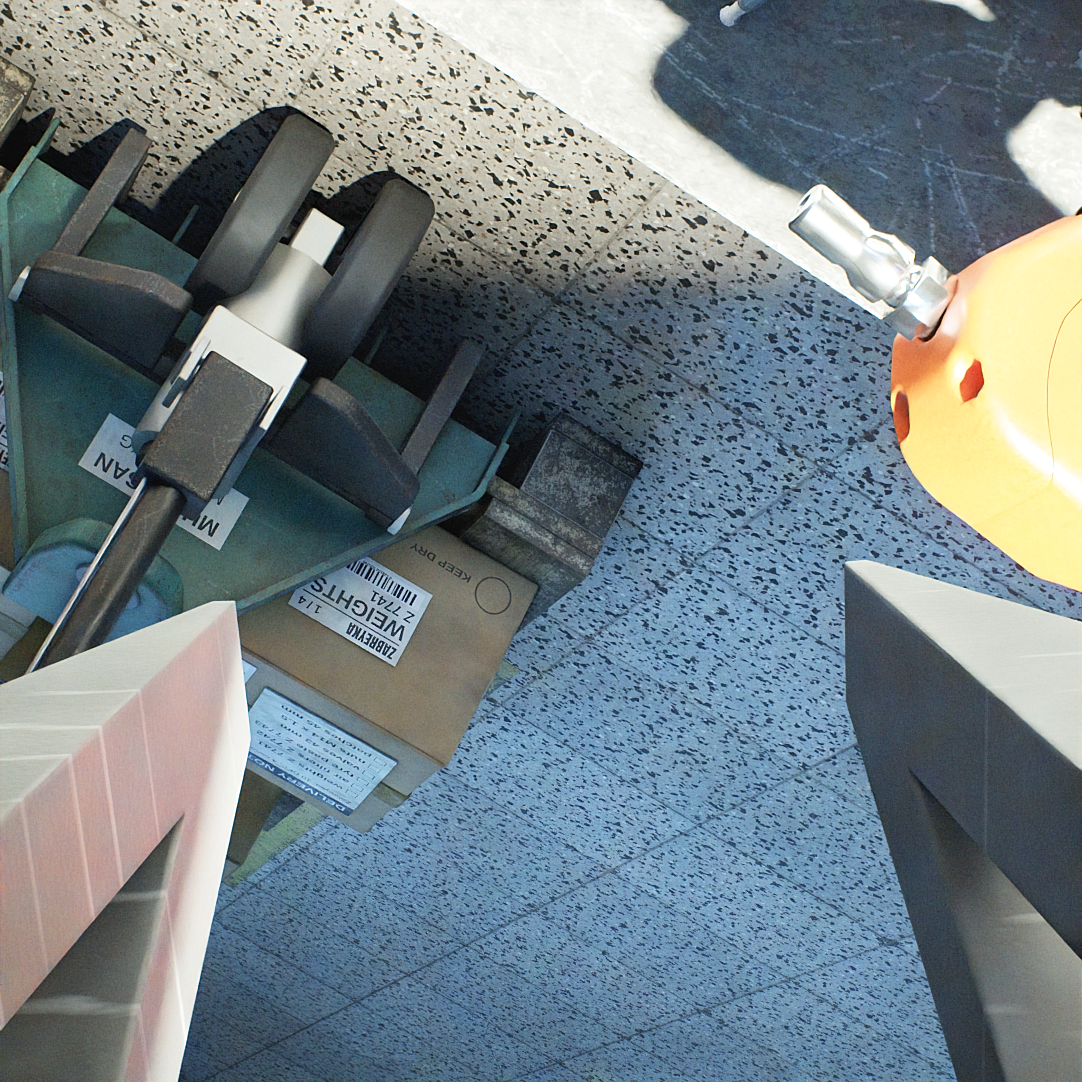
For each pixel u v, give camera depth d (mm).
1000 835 136
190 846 159
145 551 2074
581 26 697
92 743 139
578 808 3462
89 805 138
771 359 2374
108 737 142
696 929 3645
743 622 2823
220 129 2451
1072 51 625
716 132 710
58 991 148
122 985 148
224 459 2114
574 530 2575
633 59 700
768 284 2278
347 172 2418
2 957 123
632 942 3799
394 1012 4614
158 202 2613
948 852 152
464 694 2555
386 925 4225
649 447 2599
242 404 2134
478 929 4045
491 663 2575
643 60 698
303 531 2447
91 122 2540
